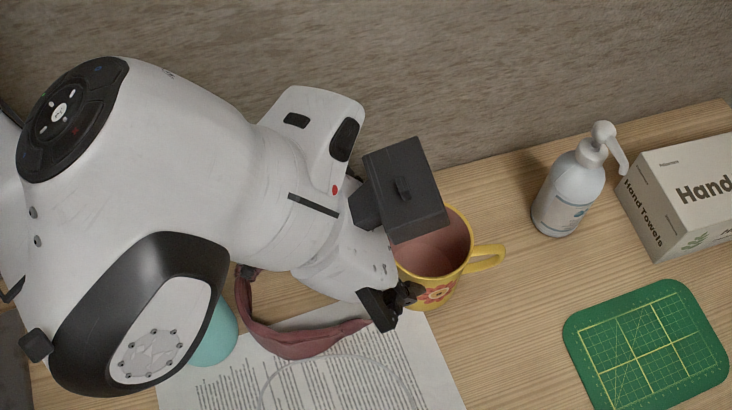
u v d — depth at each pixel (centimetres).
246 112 48.2
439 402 50.9
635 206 60.9
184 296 25.5
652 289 57.3
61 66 37.5
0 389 48.9
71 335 22.9
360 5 42.0
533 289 57.7
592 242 61.0
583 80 60.4
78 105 21.7
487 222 62.5
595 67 59.0
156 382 26.8
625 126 71.1
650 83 65.7
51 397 50.0
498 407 50.6
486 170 66.7
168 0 36.2
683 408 50.0
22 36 34.4
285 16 40.7
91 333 23.0
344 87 49.5
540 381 52.0
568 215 56.6
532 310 56.3
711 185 55.5
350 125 34.5
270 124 35.8
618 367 52.4
